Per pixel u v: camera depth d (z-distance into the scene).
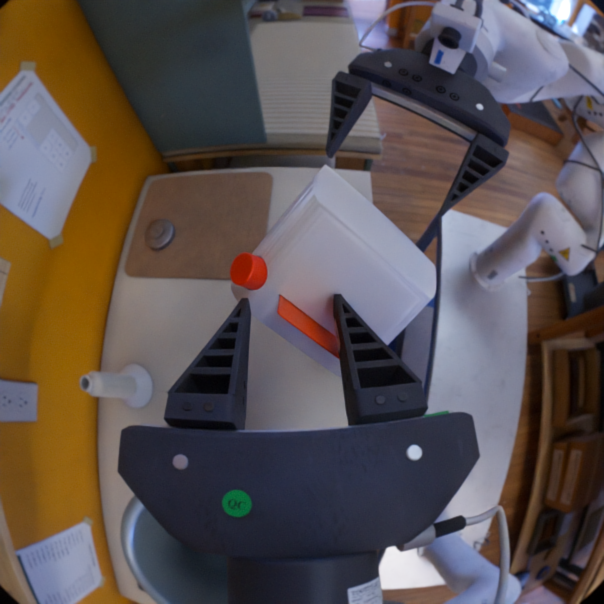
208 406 0.108
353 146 0.709
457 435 0.090
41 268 0.369
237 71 0.484
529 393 1.256
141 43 0.370
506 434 0.543
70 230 0.438
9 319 0.295
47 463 0.329
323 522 0.071
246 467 0.085
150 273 0.601
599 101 0.216
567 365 1.022
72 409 0.438
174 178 0.675
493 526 1.033
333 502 0.076
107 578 0.351
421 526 0.067
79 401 0.464
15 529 0.183
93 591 0.279
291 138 0.714
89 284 0.515
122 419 0.513
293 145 0.721
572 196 0.347
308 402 0.521
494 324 0.624
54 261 0.402
